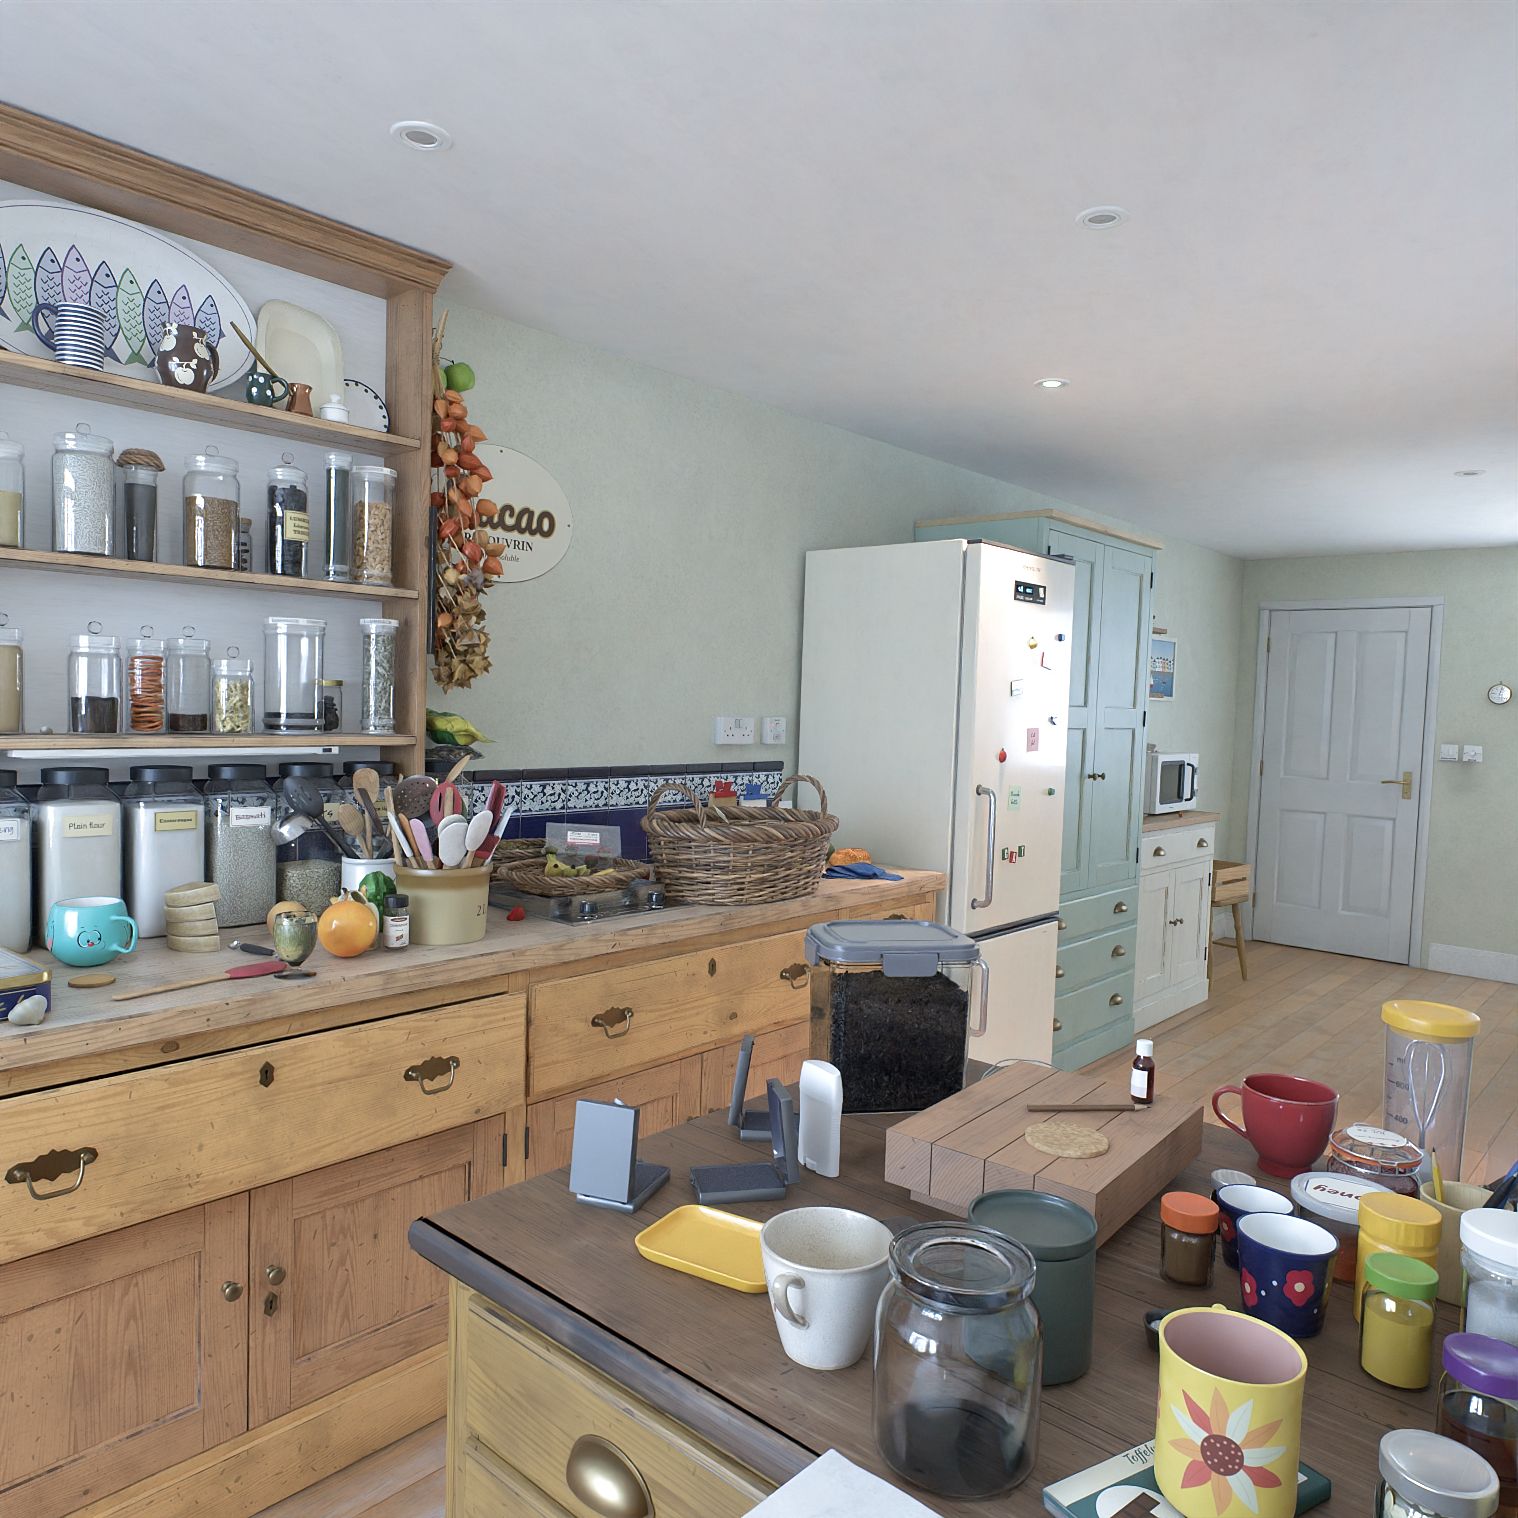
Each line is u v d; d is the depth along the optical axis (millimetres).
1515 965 5942
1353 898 6476
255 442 2382
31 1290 1608
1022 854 3544
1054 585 3609
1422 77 1629
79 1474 1671
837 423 3781
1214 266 2345
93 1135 1607
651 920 2475
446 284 2596
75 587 2147
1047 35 1557
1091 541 4138
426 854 2124
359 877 2332
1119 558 4322
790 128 1834
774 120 1810
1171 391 3273
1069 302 2581
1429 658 6193
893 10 1512
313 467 2479
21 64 1717
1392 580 6305
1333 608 6510
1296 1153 1240
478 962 2107
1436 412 3404
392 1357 2055
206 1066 1719
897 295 2572
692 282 2533
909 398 3440
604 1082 2400
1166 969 5038
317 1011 1905
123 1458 1716
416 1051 1991
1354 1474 770
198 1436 1800
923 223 2181
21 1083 1583
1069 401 3415
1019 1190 944
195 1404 1799
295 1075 1826
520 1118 2238
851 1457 771
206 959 2002
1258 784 6796
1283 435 3746
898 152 1902
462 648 2544
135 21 1595
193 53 1671
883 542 4073
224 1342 1821
